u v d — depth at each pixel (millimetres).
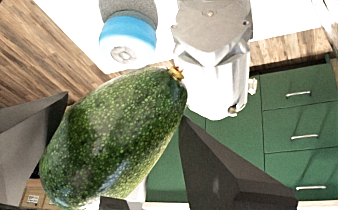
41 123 130
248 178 108
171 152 1714
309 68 1596
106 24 390
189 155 153
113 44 385
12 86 2424
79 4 398
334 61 1630
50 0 397
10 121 105
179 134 175
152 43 392
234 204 103
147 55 400
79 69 2082
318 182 1250
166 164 1682
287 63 1744
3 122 103
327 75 1519
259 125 1550
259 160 1441
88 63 2008
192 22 253
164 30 422
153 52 403
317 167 1288
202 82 267
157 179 1652
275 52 1679
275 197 105
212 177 125
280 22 379
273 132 1490
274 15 371
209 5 264
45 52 1960
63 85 2298
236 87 279
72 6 402
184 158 159
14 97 2593
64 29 445
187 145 158
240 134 1573
